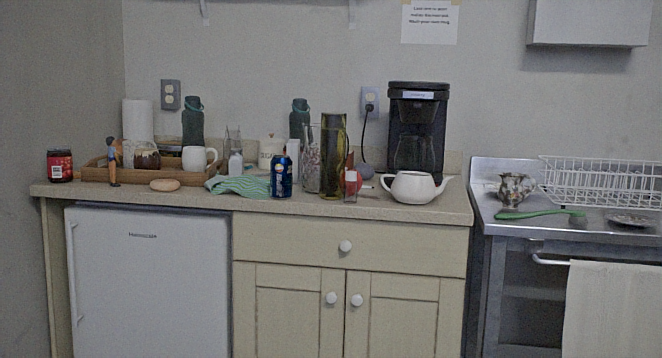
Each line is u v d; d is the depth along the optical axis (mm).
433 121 1884
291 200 1619
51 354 1909
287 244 1646
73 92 1943
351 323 1665
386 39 2098
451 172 2122
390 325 1658
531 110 2074
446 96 1718
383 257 1613
